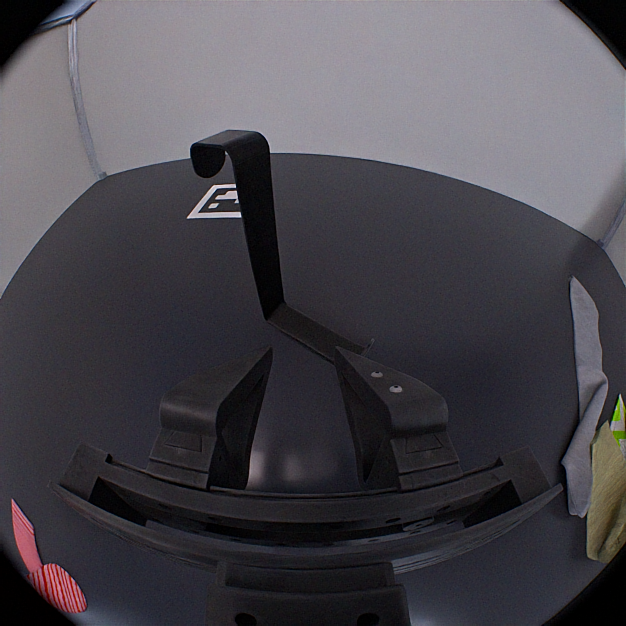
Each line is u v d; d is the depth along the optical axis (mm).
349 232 292
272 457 154
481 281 255
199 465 56
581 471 100
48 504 80
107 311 220
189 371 188
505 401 173
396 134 386
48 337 193
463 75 251
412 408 70
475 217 338
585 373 171
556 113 217
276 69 308
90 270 259
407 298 236
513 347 204
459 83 267
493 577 76
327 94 344
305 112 378
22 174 211
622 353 186
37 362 171
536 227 353
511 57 174
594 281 280
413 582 92
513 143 320
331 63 292
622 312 238
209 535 58
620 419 126
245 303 229
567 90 157
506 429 158
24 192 240
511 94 240
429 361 198
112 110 334
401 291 241
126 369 184
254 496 54
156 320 216
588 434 124
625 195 228
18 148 160
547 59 129
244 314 222
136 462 138
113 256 273
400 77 292
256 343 206
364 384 93
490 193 407
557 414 157
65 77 170
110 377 177
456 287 247
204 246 277
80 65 179
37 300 227
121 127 380
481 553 96
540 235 337
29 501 67
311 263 260
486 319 224
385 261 265
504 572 76
